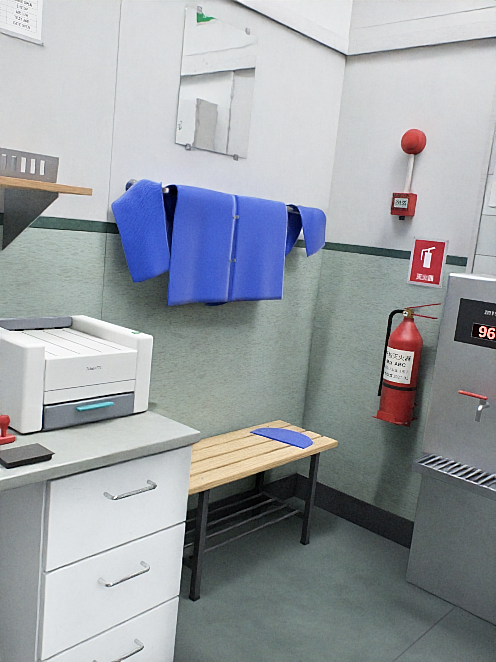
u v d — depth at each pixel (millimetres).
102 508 1386
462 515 2213
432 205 2492
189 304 2310
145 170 2055
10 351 1415
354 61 2698
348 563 2464
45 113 1768
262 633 1984
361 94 2683
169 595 1601
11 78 1680
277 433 2594
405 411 2488
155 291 2180
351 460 2817
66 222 1879
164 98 2058
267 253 2376
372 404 2728
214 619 2029
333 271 2829
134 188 1962
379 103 2627
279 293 2480
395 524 2668
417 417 2585
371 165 2669
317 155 2703
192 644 1898
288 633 1997
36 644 1347
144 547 1504
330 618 2098
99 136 1907
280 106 2475
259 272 2356
